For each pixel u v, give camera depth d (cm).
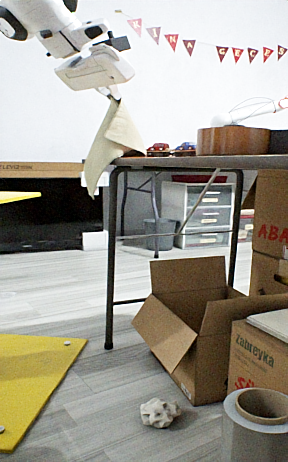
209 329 91.4
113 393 101.7
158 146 99.4
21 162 255.2
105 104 283.9
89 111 280.9
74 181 253.4
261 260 139.0
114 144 85.9
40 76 263.7
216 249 274.8
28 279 199.2
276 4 315.5
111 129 85.5
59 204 253.2
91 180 89.3
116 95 86.8
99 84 83.6
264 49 319.9
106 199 301.0
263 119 336.2
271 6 314.3
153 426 89.1
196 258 125.7
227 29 305.1
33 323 145.1
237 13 305.1
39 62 261.5
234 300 88.5
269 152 59.3
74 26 74.2
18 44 254.5
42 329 140.0
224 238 289.3
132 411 94.4
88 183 90.9
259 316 85.8
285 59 330.4
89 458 79.3
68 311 157.2
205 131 57.5
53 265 226.8
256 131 55.7
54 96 269.9
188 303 125.8
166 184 288.4
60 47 75.5
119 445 83.0
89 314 154.3
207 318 89.0
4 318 149.3
